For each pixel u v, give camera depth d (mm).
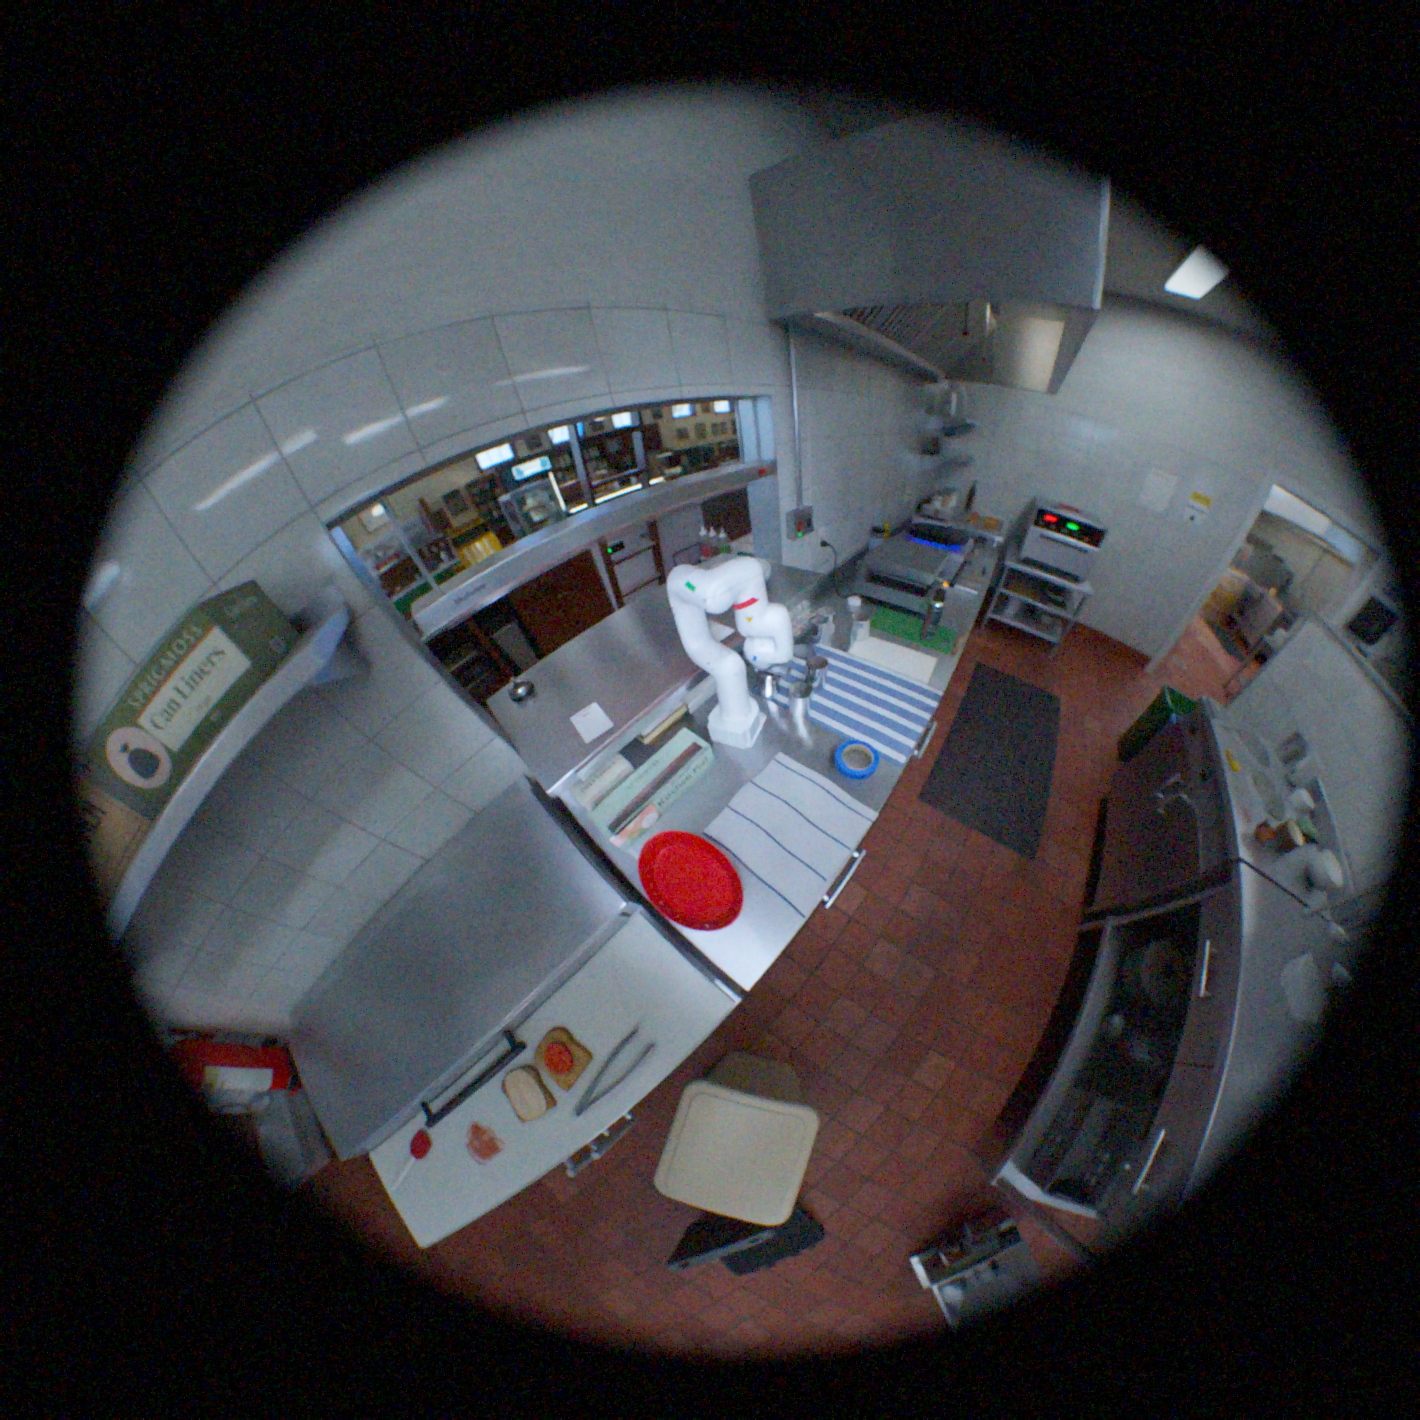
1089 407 1103
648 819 740
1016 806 1479
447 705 557
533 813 678
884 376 1076
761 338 599
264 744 260
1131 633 1913
